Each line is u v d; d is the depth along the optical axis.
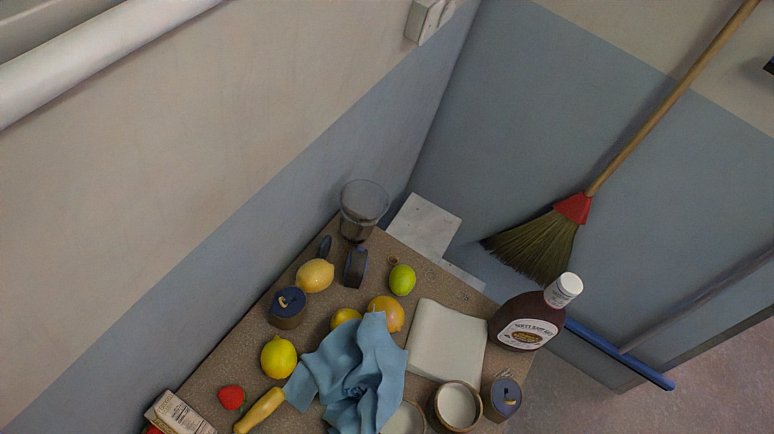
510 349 0.962
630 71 1.107
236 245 0.695
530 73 1.234
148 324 0.591
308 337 0.902
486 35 1.229
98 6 0.275
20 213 0.326
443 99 1.422
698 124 1.101
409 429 0.842
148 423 0.734
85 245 0.408
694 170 1.176
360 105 0.826
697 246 1.306
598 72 1.146
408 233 1.526
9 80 0.228
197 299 0.681
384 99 0.928
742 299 1.335
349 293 0.971
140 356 0.619
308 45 0.557
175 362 0.739
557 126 1.292
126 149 0.390
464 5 1.065
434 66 1.131
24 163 0.307
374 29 0.699
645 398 1.930
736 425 1.943
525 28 1.167
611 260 1.493
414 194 1.623
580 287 0.810
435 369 0.906
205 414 0.790
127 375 0.615
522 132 1.358
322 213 0.990
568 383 1.898
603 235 1.447
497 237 1.629
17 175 0.307
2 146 0.286
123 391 0.629
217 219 0.599
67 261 0.397
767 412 2.011
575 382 1.906
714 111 1.064
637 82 1.114
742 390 2.048
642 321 1.592
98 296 0.465
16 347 0.394
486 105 1.361
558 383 1.888
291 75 0.560
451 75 1.356
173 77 0.392
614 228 1.411
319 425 0.820
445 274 1.046
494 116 1.371
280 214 0.780
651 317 1.560
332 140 0.800
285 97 0.577
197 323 0.731
